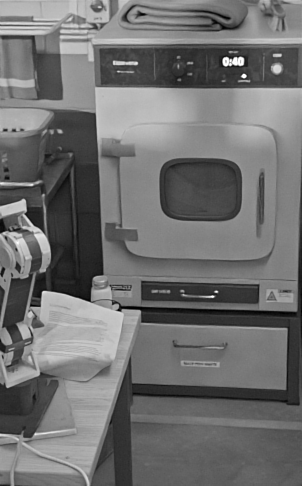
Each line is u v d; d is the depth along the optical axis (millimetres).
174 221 3560
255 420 3712
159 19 3503
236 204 3509
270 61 3361
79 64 4212
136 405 3825
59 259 4157
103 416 2101
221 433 3637
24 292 1999
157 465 3465
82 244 4492
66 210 4445
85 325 2309
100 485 3368
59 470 1929
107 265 3693
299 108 3411
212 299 3677
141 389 3864
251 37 3361
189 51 3381
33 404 2091
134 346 3802
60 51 4203
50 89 4264
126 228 3587
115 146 3487
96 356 2224
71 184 4305
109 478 3403
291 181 3501
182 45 3381
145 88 3449
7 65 4103
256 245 3555
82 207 4431
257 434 3628
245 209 3514
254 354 3754
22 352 2056
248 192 3491
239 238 3553
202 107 3448
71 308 2319
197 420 3719
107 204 3611
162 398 3867
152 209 3554
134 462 3484
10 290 1968
